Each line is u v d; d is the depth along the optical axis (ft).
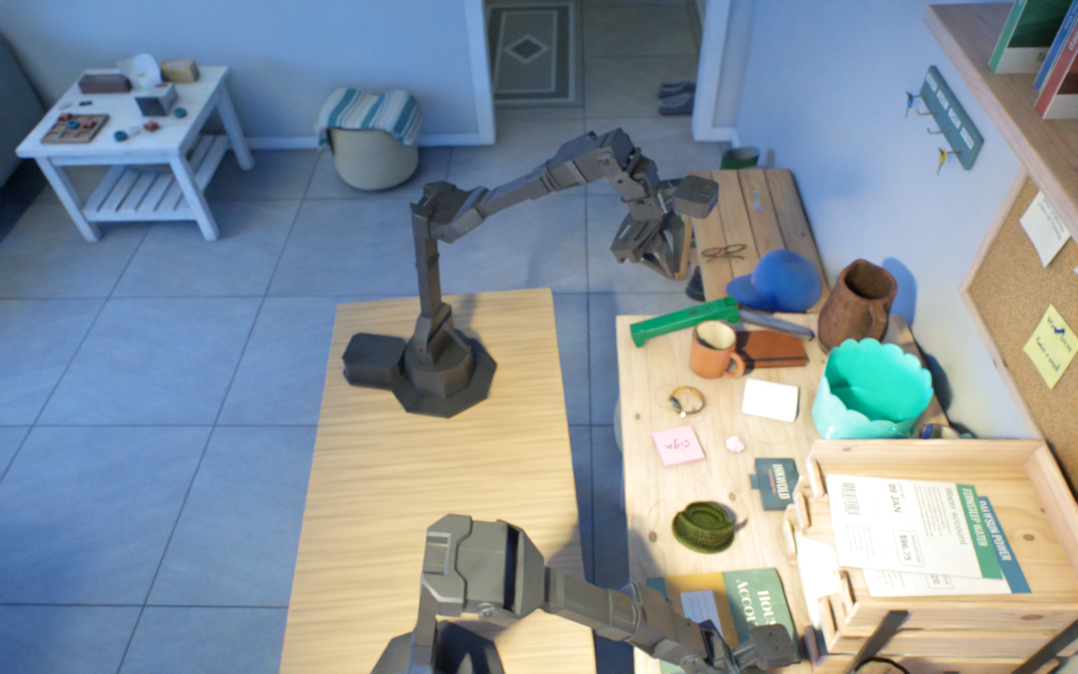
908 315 5.313
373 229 10.028
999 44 3.058
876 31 5.850
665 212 3.166
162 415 8.043
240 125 11.182
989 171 4.266
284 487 7.379
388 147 10.049
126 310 9.160
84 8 9.938
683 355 5.097
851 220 6.398
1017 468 3.677
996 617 3.100
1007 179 4.089
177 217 9.769
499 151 11.147
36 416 8.101
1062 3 2.875
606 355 8.370
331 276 9.431
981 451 3.606
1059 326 3.594
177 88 9.778
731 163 8.796
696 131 11.001
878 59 5.814
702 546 4.111
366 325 5.257
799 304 6.580
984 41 3.275
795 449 4.557
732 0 9.628
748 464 4.499
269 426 7.888
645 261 3.436
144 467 7.602
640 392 4.898
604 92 12.163
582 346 8.474
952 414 4.699
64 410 8.142
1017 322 3.942
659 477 4.463
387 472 4.436
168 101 9.393
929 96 4.892
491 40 13.484
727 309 4.863
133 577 6.801
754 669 3.707
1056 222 3.609
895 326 5.200
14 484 7.525
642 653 3.780
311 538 4.165
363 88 10.682
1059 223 3.587
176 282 9.468
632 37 13.394
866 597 3.275
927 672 3.586
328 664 3.700
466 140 11.224
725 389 4.887
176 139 8.952
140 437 7.857
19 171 11.286
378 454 4.524
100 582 6.781
